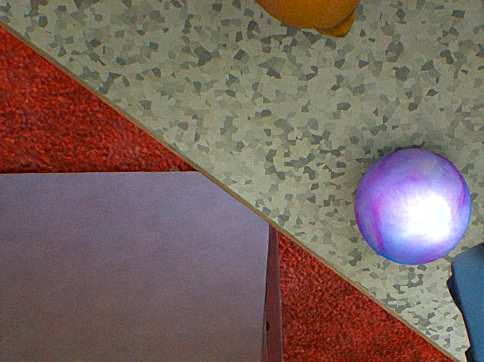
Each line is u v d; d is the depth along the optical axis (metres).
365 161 0.365
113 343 1.072
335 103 0.350
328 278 1.389
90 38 0.334
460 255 0.085
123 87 0.347
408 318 0.414
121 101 0.350
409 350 1.476
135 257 1.157
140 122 0.356
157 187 1.238
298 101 0.350
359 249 0.392
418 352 1.478
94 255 1.161
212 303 1.108
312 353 1.482
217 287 1.124
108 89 0.347
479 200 0.376
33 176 1.256
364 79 0.344
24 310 1.105
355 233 0.387
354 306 1.422
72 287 1.127
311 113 0.353
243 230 1.185
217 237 1.177
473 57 0.337
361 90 0.346
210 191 1.231
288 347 1.475
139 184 1.242
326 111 0.352
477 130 0.356
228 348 1.066
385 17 0.329
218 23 0.331
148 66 0.341
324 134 0.358
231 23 0.331
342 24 0.310
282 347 1.437
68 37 0.334
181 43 0.335
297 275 1.387
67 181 1.248
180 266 1.147
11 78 1.192
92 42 0.335
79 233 1.185
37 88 1.201
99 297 1.117
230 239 1.175
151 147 1.255
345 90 0.347
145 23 0.331
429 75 0.342
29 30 0.332
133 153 1.261
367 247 0.391
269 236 1.185
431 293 0.406
